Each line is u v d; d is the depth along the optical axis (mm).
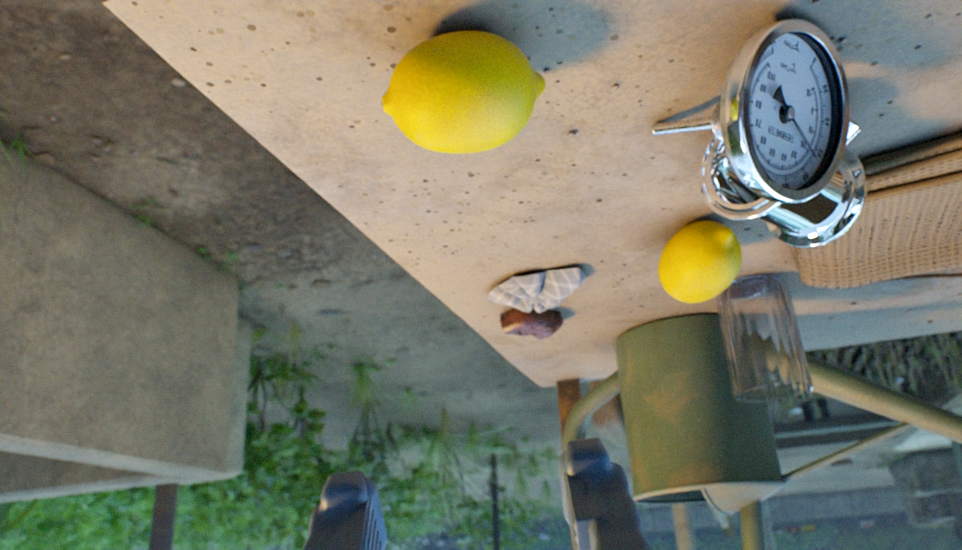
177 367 2204
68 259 1886
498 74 316
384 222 517
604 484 258
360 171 451
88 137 1776
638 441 737
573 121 415
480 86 314
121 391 1981
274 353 3376
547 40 350
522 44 352
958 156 443
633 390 752
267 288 2711
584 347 827
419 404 4588
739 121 324
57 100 1637
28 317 1746
